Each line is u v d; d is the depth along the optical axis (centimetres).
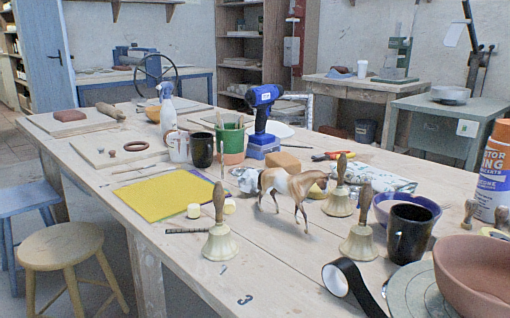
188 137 123.8
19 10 288.9
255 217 89.6
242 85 429.1
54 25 234.8
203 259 73.2
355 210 92.9
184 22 403.3
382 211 77.1
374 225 85.7
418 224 65.0
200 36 422.0
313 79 322.8
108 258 198.4
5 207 160.3
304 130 166.4
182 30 404.4
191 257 73.9
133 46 328.8
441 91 228.8
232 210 90.6
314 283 66.2
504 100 251.1
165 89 151.1
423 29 295.8
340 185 89.6
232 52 454.4
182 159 125.9
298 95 257.2
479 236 50.5
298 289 64.7
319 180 77.5
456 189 104.9
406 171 118.4
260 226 85.5
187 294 171.4
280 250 76.2
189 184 106.6
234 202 91.0
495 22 257.1
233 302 61.6
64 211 210.0
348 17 344.6
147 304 118.1
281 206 95.1
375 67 336.3
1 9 505.4
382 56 328.4
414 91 293.9
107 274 148.3
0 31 652.1
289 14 349.4
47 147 143.6
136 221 87.7
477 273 50.4
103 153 130.4
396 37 275.5
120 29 358.5
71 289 127.6
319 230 83.7
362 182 102.1
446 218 88.7
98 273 186.0
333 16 356.7
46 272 186.5
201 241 79.5
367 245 72.5
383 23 320.2
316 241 79.4
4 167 330.7
